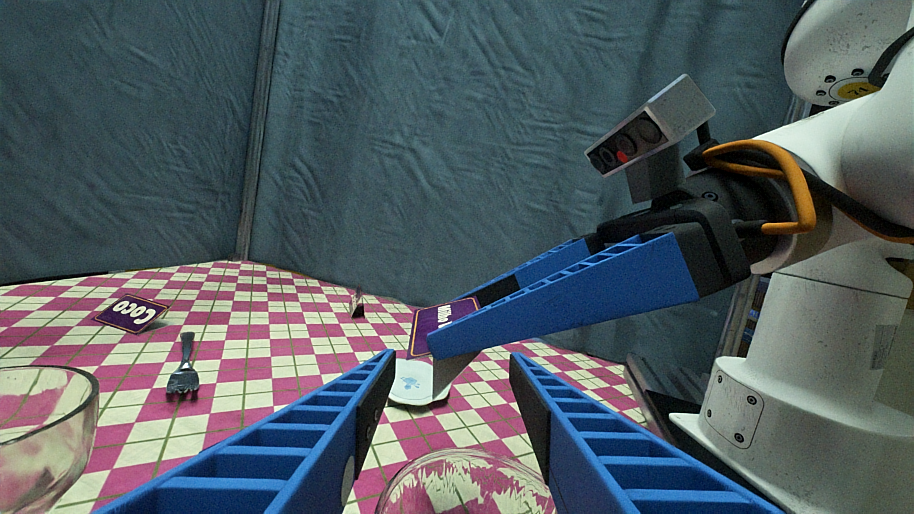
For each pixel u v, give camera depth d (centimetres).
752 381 30.3
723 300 57.7
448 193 69.5
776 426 27.4
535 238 65.1
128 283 55.5
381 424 33.6
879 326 26.0
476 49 66.2
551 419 9.2
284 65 77.4
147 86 58.2
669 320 59.4
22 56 44.8
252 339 45.2
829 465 25.6
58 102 49.2
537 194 64.4
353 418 8.9
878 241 26.1
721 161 19.2
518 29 64.2
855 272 26.4
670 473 6.7
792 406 26.8
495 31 64.6
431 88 69.6
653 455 7.6
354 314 61.0
